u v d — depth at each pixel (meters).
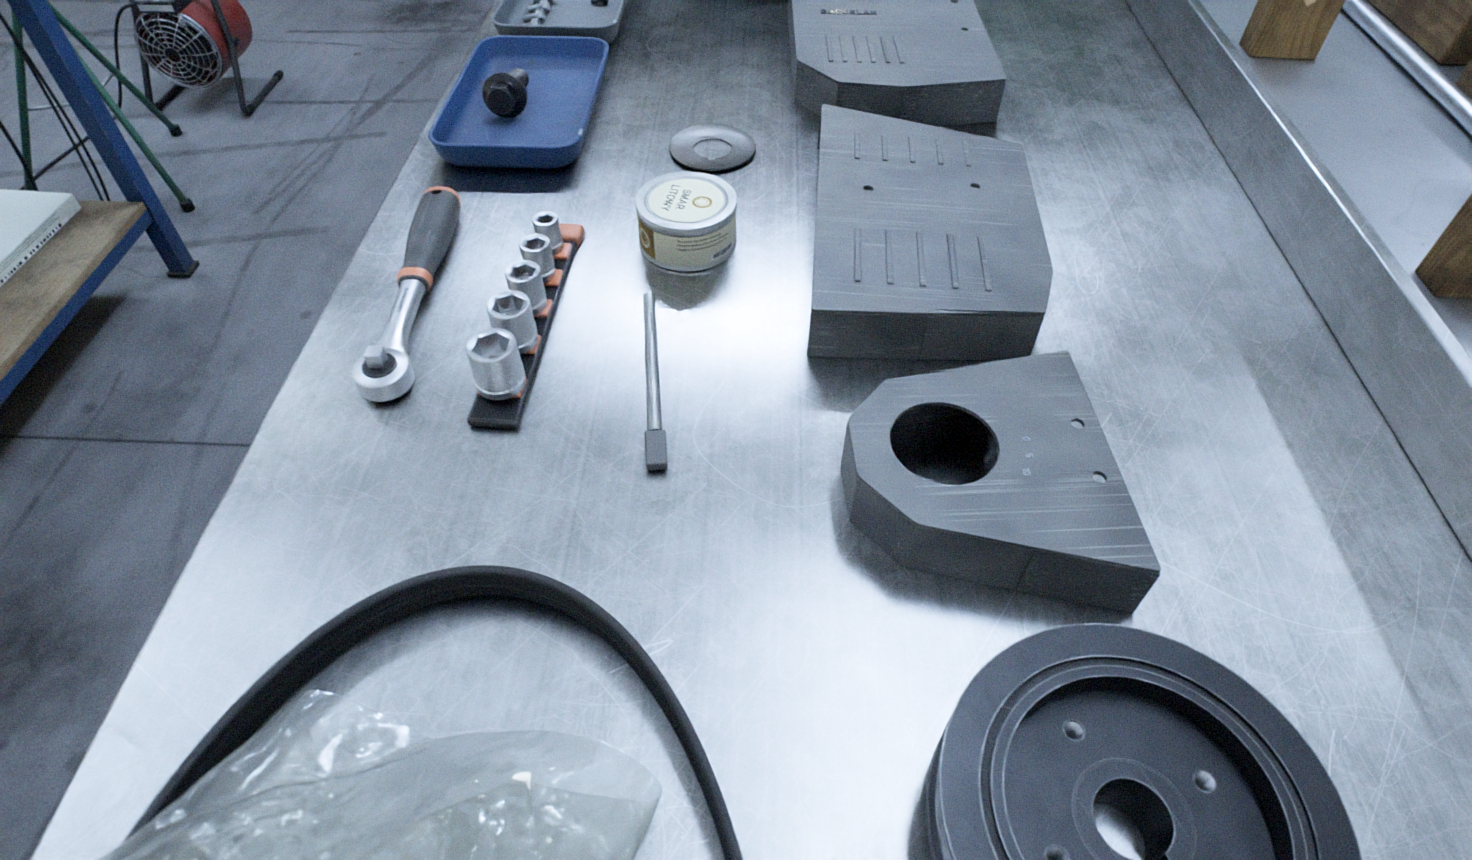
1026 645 0.365
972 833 0.314
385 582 0.430
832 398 0.518
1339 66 0.845
